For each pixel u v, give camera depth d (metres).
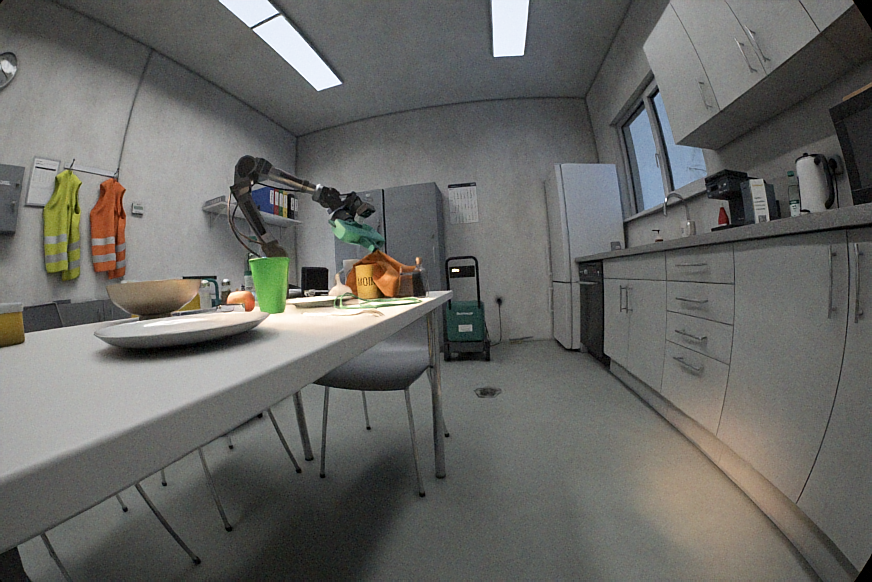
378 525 0.798
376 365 1.205
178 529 0.592
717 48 0.602
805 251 0.362
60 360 0.131
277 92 2.671
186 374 0.143
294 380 0.188
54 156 0.803
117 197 1.383
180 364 0.164
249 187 0.769
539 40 2.105
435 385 1.039
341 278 3.291
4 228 0.480
